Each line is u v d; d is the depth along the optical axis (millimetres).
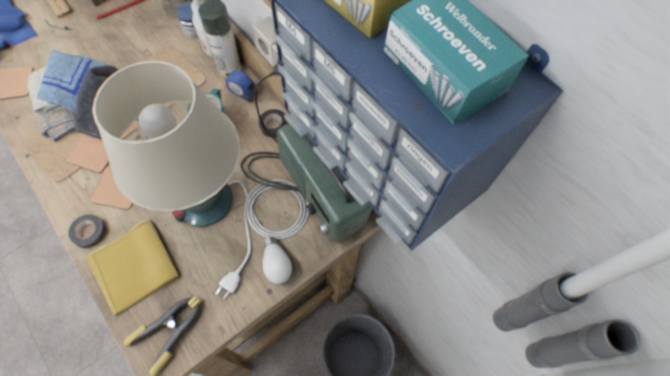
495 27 411
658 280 485
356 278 1723
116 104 759
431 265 1006
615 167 446
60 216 1000
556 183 528
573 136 467
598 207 496
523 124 439
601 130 435
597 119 431
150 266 933
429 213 511
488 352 1026
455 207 569
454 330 1132
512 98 439
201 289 930
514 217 637
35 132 1091
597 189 482
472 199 619
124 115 807
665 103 369
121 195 1016
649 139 399
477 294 892
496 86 410
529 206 595
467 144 417
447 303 1062
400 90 443
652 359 568
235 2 1065
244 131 1096
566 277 591
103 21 1251
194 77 1163
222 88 1152
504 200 633
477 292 887
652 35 347
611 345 541
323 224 931
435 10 419
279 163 1058
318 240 976
